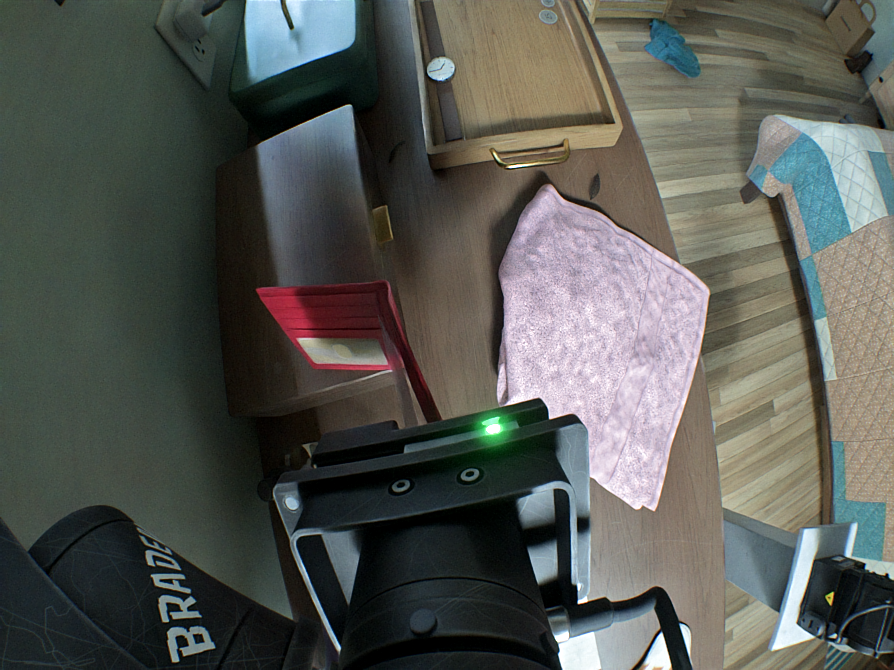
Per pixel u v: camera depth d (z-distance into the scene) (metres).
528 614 0.072
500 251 0.364
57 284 0.156
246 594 0.297
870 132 0.622
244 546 0.319
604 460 0.307
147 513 0.208
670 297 0.340
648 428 0.314
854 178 0.639
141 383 0.233
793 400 1.081
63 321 0.160
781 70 1.309
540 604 0.082
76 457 0.154
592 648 0.296
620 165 0.369
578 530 0.119
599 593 0.306
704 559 0.299
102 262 0.202
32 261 0.134
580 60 0.387
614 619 0.095
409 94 0.401
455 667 0.055
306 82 0.339
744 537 0.520
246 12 0.348
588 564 0.122
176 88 0.299
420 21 0.413
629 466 0.305
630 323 0.325
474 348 0.352
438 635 0.062
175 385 0.275
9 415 0.105
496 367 0.347
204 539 0.265
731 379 1.124
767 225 1.195
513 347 0.296
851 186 0.656
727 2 1.397
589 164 0.372
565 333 0.303
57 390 0.148
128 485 0.196
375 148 0.393
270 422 0.355
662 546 0.307
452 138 0.378
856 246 0.680
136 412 0.222
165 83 0.279
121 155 0.223
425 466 0.112
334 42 0.322
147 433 0.229
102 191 0.202
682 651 0.077
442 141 0.381
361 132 0.332
